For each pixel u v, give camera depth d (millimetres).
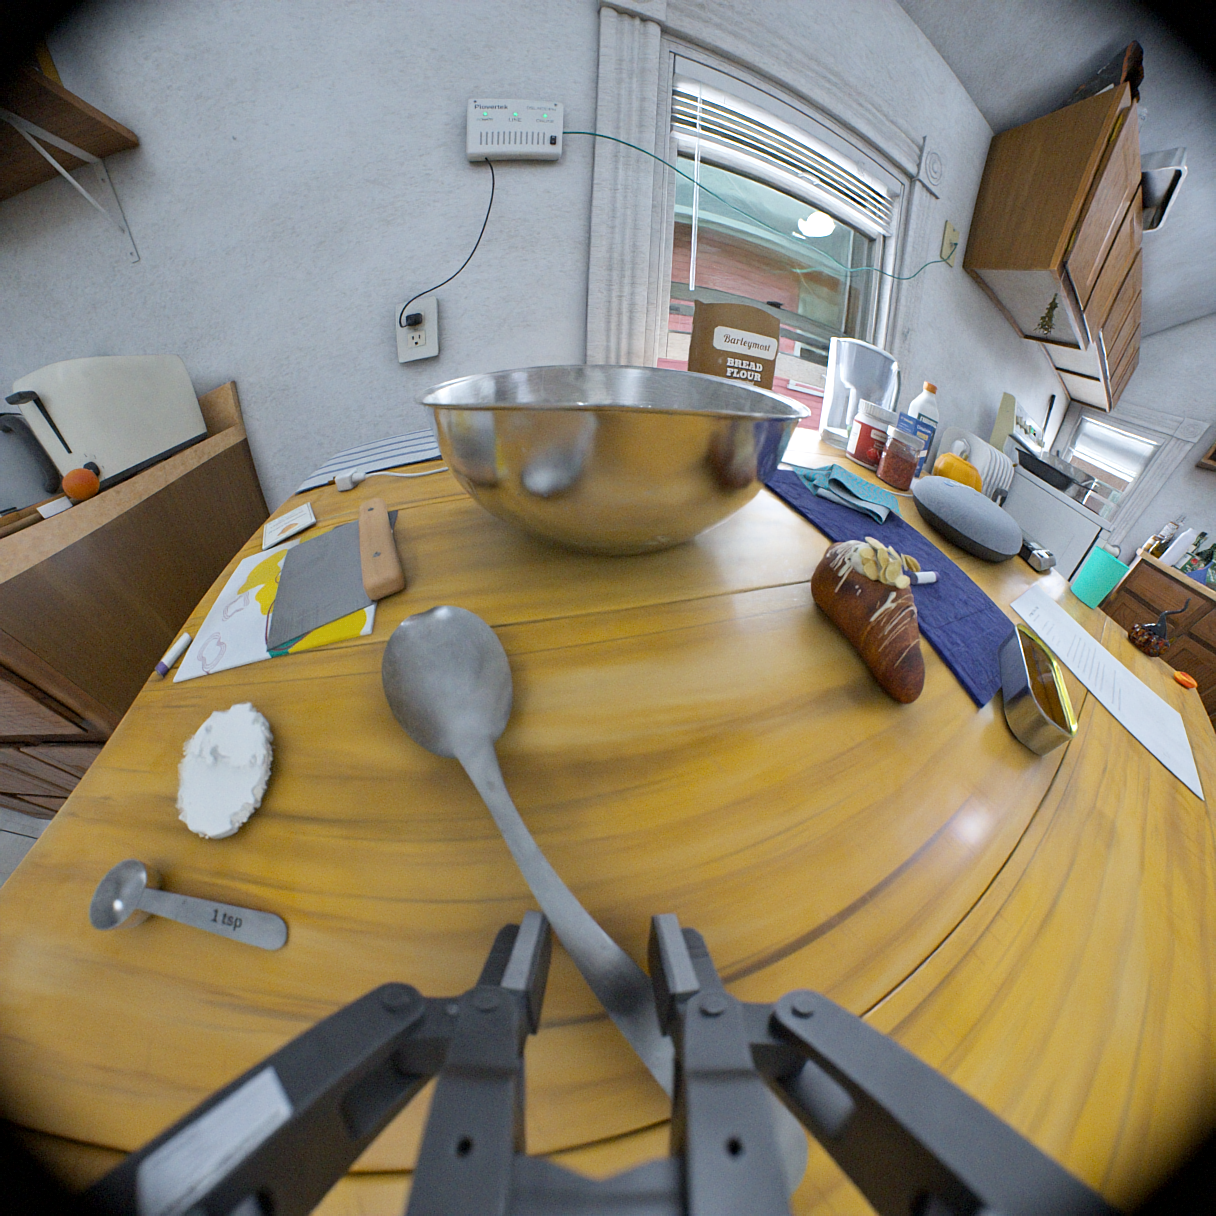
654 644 191
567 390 331
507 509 187
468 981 66
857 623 178
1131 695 117
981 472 731
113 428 150
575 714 157
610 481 155
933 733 139
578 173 332
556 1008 62
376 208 278
